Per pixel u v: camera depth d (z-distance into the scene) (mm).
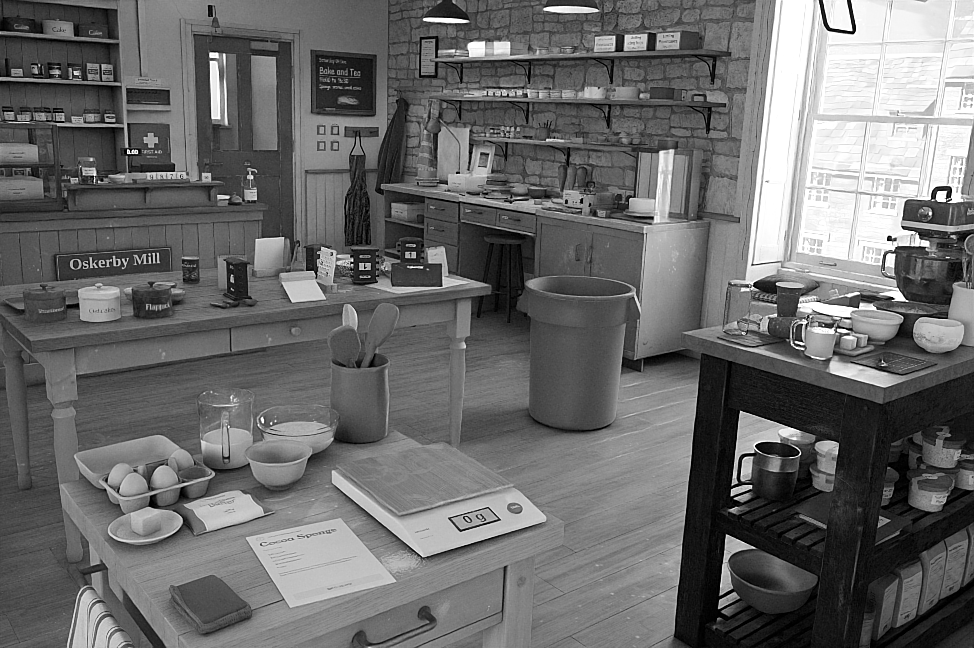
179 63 7048
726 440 2474
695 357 5770
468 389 4953
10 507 3340
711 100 5522
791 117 5351
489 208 6248
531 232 5987
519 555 1345
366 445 1677
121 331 2826
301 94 7735
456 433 3922
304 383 4949
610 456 4062
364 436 1677
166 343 3004
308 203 7969
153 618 1134
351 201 8165
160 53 6942
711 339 2374
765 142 5252
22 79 6096
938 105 4862
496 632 1426
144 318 2982
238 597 1113
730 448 2495
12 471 3658
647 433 4374
